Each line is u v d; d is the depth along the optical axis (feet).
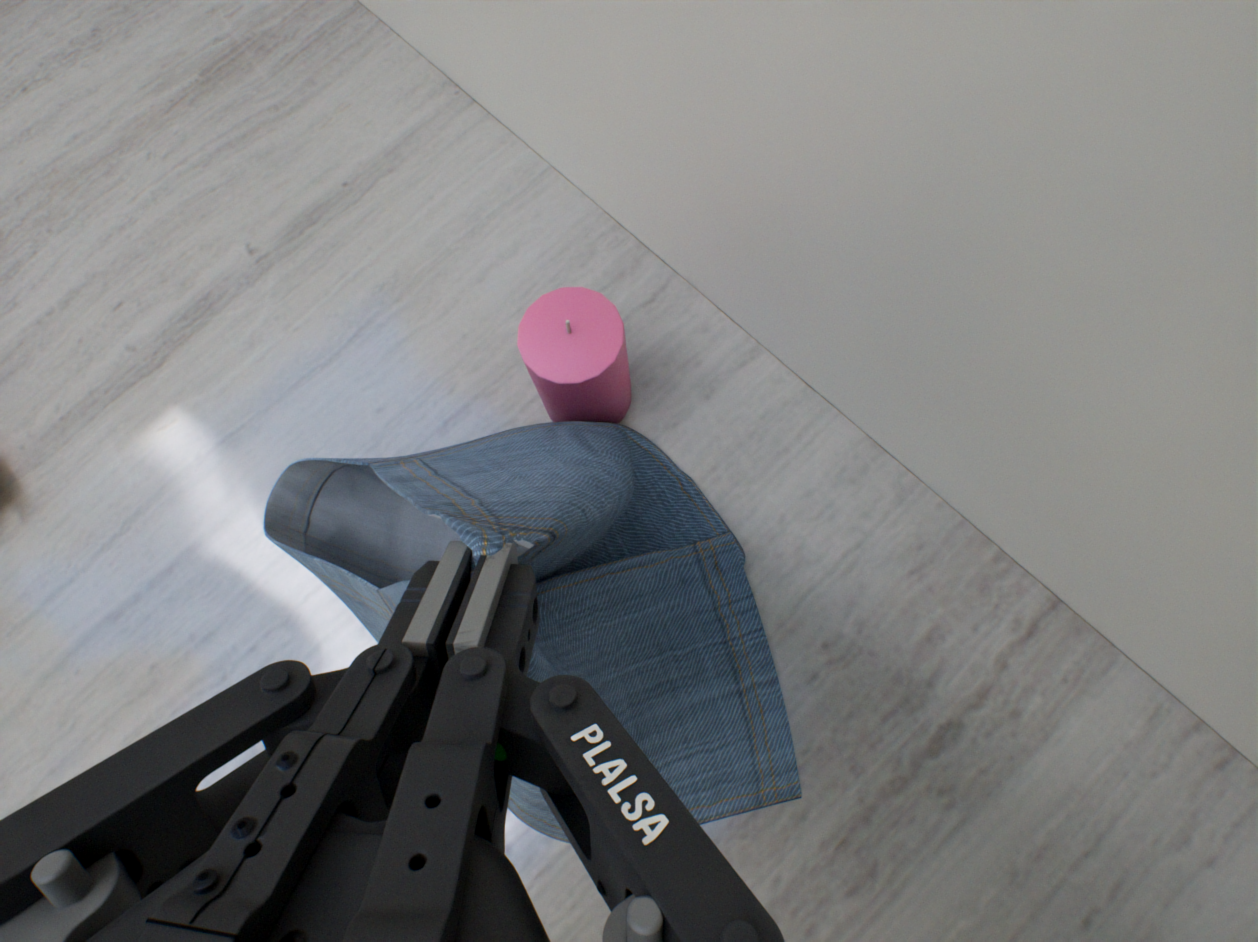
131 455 1.282
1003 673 1.055
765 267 1.038
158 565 1.218
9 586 1.230
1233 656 0.854
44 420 1.318
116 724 1.146
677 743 1.054
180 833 0.377
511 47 1.153
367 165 1.423
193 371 1.321
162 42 1.566
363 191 1.405
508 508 0.666
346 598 0.905
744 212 0.975
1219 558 0.752
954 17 0.548
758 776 1.036
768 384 1.217
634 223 1.280
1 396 1.341
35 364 1.355
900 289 0.836
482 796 0.351
